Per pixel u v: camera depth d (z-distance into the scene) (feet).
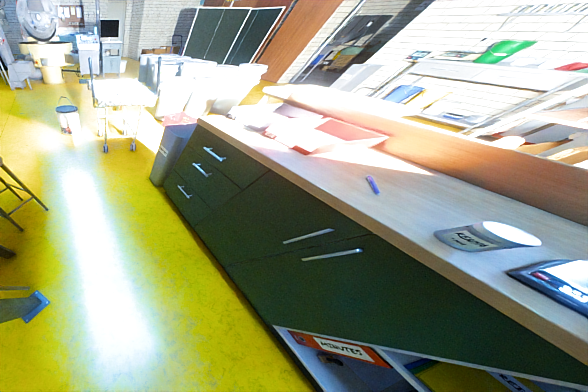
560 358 1.027
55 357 2.880
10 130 8.966
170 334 3.097
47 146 7.811
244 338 3.060
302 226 2.101
